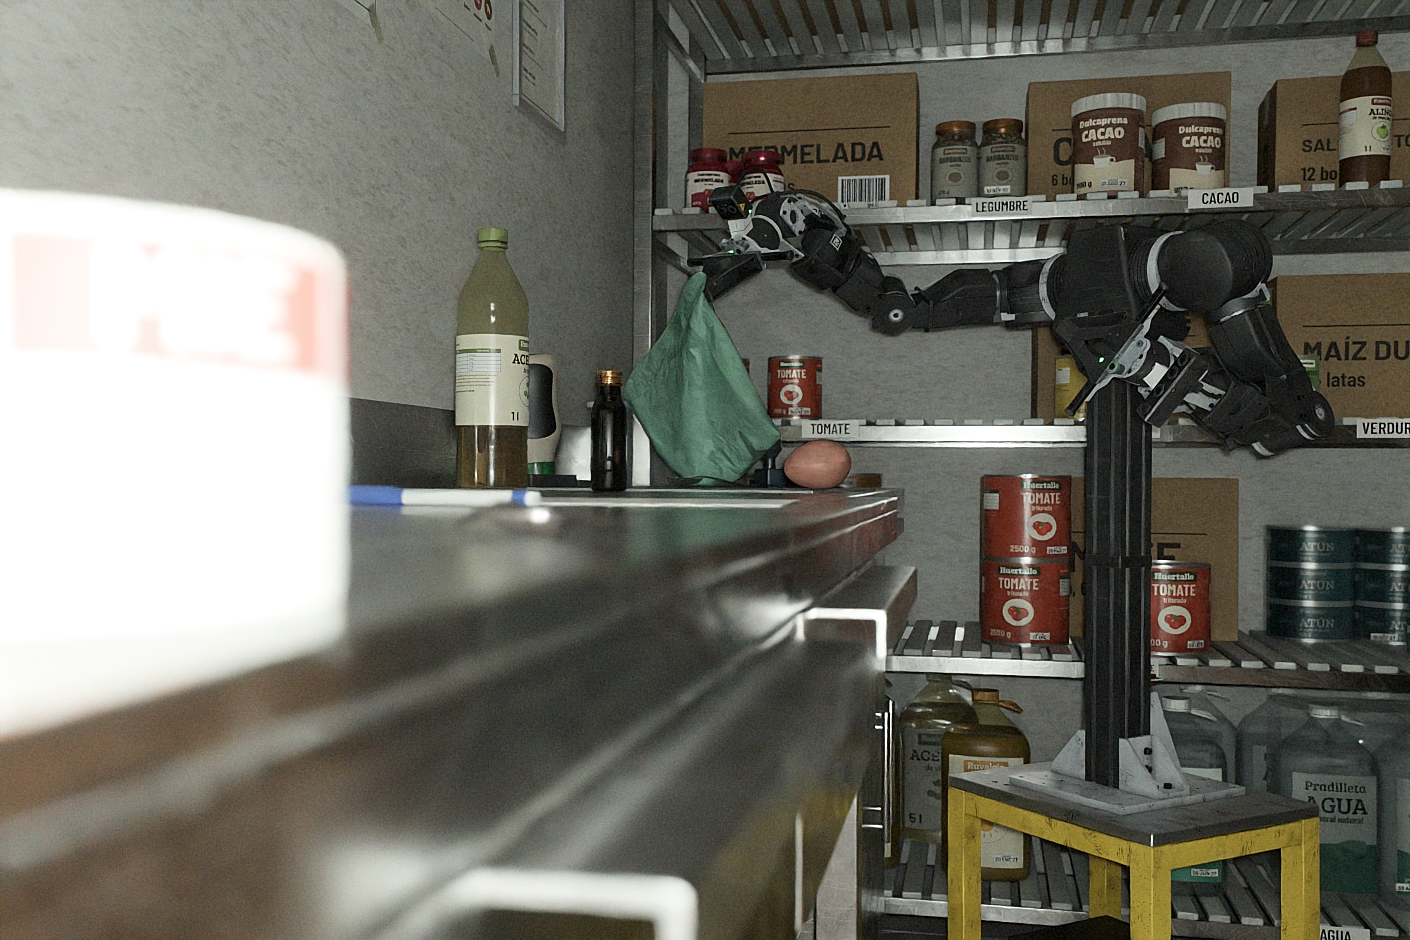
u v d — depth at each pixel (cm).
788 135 268.5
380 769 17.8
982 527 260.6
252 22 130.1
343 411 143.4
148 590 17.5
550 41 217.2
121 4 110.6
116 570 17.3
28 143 100.0
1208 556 253.3
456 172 179.9
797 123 268.1
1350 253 268.6
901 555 290.0
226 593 18.2
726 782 30.0
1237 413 163.8
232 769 14.5
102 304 17.2
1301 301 249.5
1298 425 168.7
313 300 19.8
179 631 16.8
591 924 29.0
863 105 265.7
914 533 289.5
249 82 129.5
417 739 19.0
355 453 146.1
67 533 17.0
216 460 18.1
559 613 25.3
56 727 11.7
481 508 45.3
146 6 113.9
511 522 38.6
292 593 19.3
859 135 265.9
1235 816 173.9
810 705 40.2
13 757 11.1
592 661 27.5
